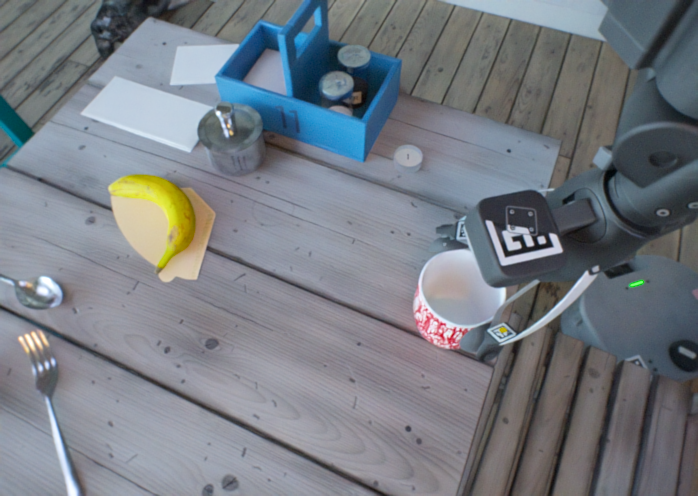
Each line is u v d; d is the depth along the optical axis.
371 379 0.533
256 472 0.490
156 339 0.559
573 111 1.739
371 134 0.658
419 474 0.486
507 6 1.958
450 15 2.026
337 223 0.632
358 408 0.518
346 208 0.643
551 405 0.805
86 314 0.576
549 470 0.758
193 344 0.556
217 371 0.540
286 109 0.652
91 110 0.733
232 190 0.661
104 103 0.739
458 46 1.918
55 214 0.646
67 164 0.688
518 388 0.820
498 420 0.796
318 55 0.668
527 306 1.382
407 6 2.044
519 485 0.749
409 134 0.701
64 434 0.511
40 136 0.714
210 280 0.595
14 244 0.624
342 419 0.513
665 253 1.456
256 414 0.517
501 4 1.961
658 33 0.217
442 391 0.525
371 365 0.540
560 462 0.766
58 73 1.883
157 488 0.485
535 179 0.659
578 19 1.888
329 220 0.635
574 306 1.254
